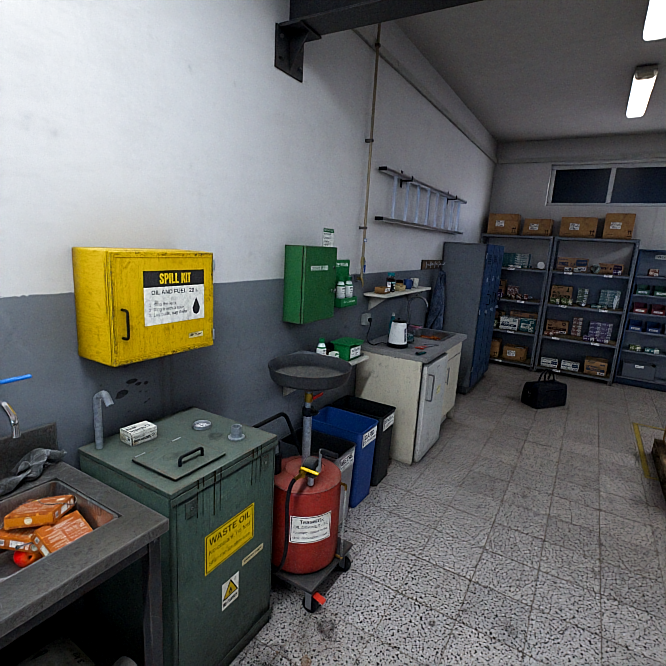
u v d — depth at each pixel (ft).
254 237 7.595
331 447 9.239
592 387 19.401
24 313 4.680
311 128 8.516
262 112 7.291
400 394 11.322
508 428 14.305
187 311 5.671
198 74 6.096
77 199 4.964
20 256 4.564
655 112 16.182
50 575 3.453
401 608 6.950
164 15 5.529
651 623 6.978
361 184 10.580
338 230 9.988
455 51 12.145
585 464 12.156
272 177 7.757
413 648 6.276
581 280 21.091
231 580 5.599
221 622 5.561
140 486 4.742
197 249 6.556
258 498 5.833
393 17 6.833
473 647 6.352
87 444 5.530
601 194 20.600
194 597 5.047
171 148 5.907
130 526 4.072
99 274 4.768
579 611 7.117
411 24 10.820
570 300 20.224
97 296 4.850
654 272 19.006
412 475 10.995
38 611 3.251
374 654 6.148
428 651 6.244
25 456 4.855
